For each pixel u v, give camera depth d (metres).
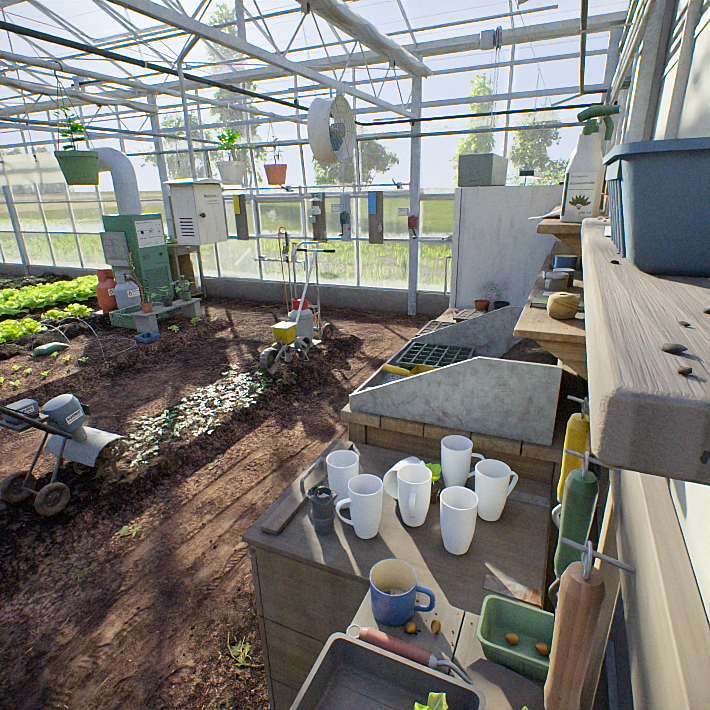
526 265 2.598
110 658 1.643
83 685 1.554
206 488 2.575
